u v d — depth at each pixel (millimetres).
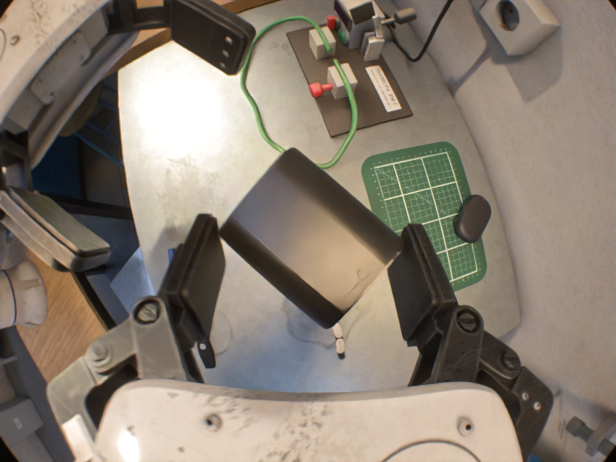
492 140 354
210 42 86
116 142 1276
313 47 375
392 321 380
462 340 65
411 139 392
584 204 209
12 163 58
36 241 50
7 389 1143
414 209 384
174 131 396
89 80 85
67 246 56
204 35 83
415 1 355
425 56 400
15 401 1083
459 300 380
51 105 71
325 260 92
